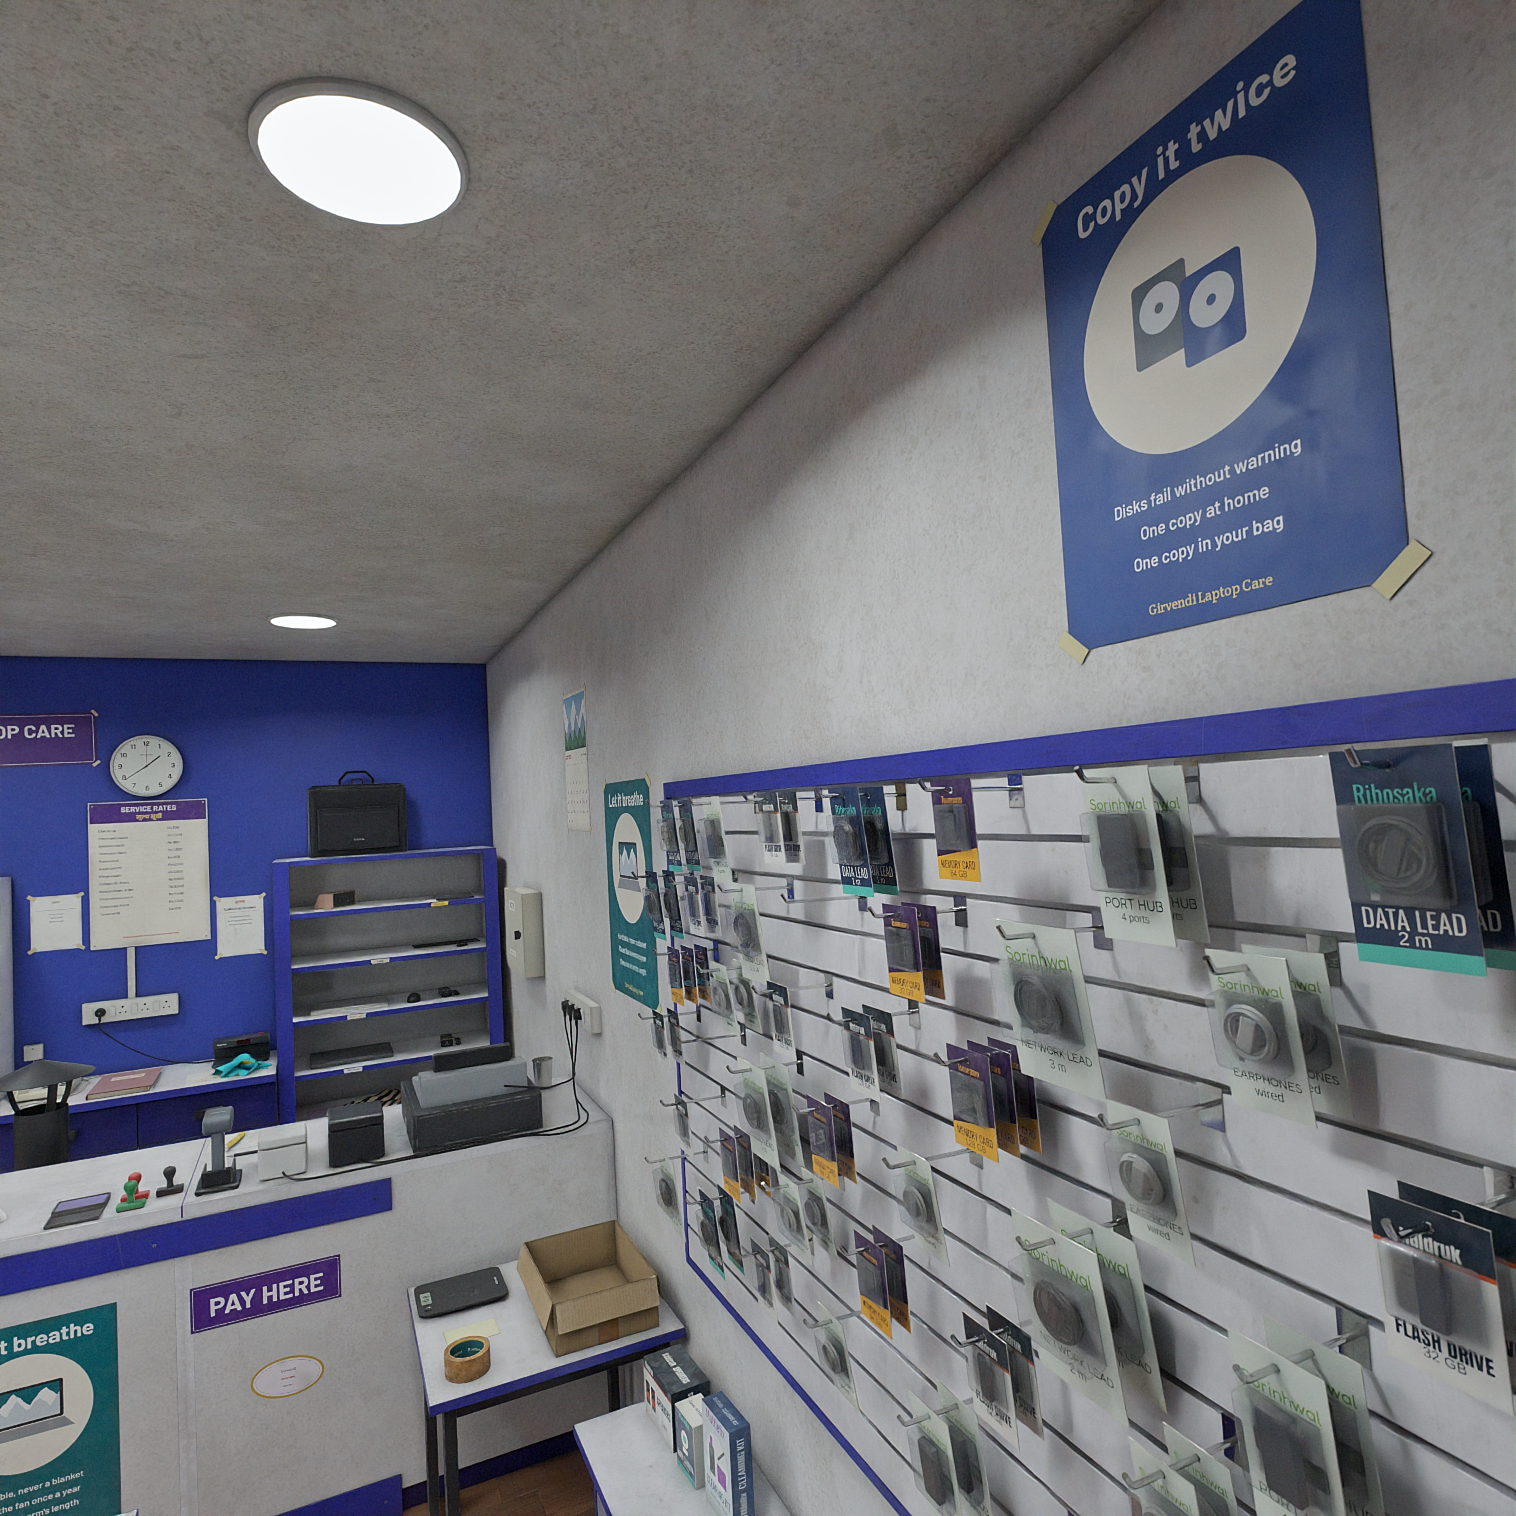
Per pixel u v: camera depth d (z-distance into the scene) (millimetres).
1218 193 853
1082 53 961
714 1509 1760
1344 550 758
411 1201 2515
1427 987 692
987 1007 1154
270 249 1215
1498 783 647
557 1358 2111
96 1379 2197
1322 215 767
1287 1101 712
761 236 1244
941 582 1248
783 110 1018
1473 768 612
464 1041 4238
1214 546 868
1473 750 610
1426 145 696
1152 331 924
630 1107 2605
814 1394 1602
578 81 963
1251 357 828
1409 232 708
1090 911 1011
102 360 1476
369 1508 2420
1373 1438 737
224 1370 2308
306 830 4211
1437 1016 686
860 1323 1455
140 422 1705
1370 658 743
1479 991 661
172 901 3968
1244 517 839
